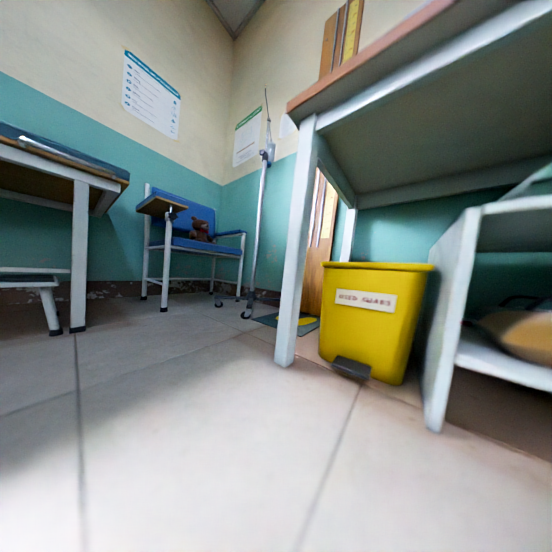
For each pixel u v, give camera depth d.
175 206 0.788
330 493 0.182
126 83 0.960
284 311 0.414
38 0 0.723
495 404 0.336
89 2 0.827
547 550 0.153
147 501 0.166
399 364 0.362
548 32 0.233
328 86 0.318
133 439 0.222
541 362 0.229
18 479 0.175
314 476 0.196
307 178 0.380
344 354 0.426
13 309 0.695
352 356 0.415
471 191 0.533
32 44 0.725
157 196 0.701
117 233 1.011
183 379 0.345
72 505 0.160
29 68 0.726
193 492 0.175
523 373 0.208
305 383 0.360
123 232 1.032
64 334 0.506
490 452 0.239
